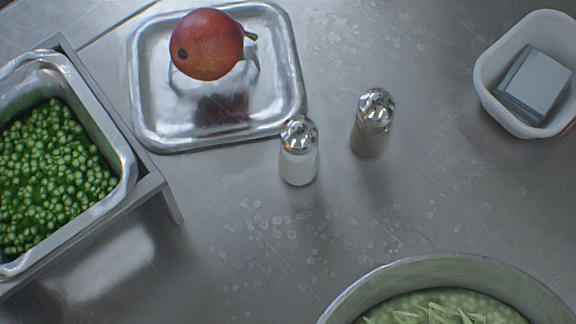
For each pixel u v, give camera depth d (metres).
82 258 0.617
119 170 0.571
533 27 0.676
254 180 0.648
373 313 0.541
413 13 0.725
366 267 0.615
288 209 0.637
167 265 0.615
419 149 0.662
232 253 0.620
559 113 0.665
